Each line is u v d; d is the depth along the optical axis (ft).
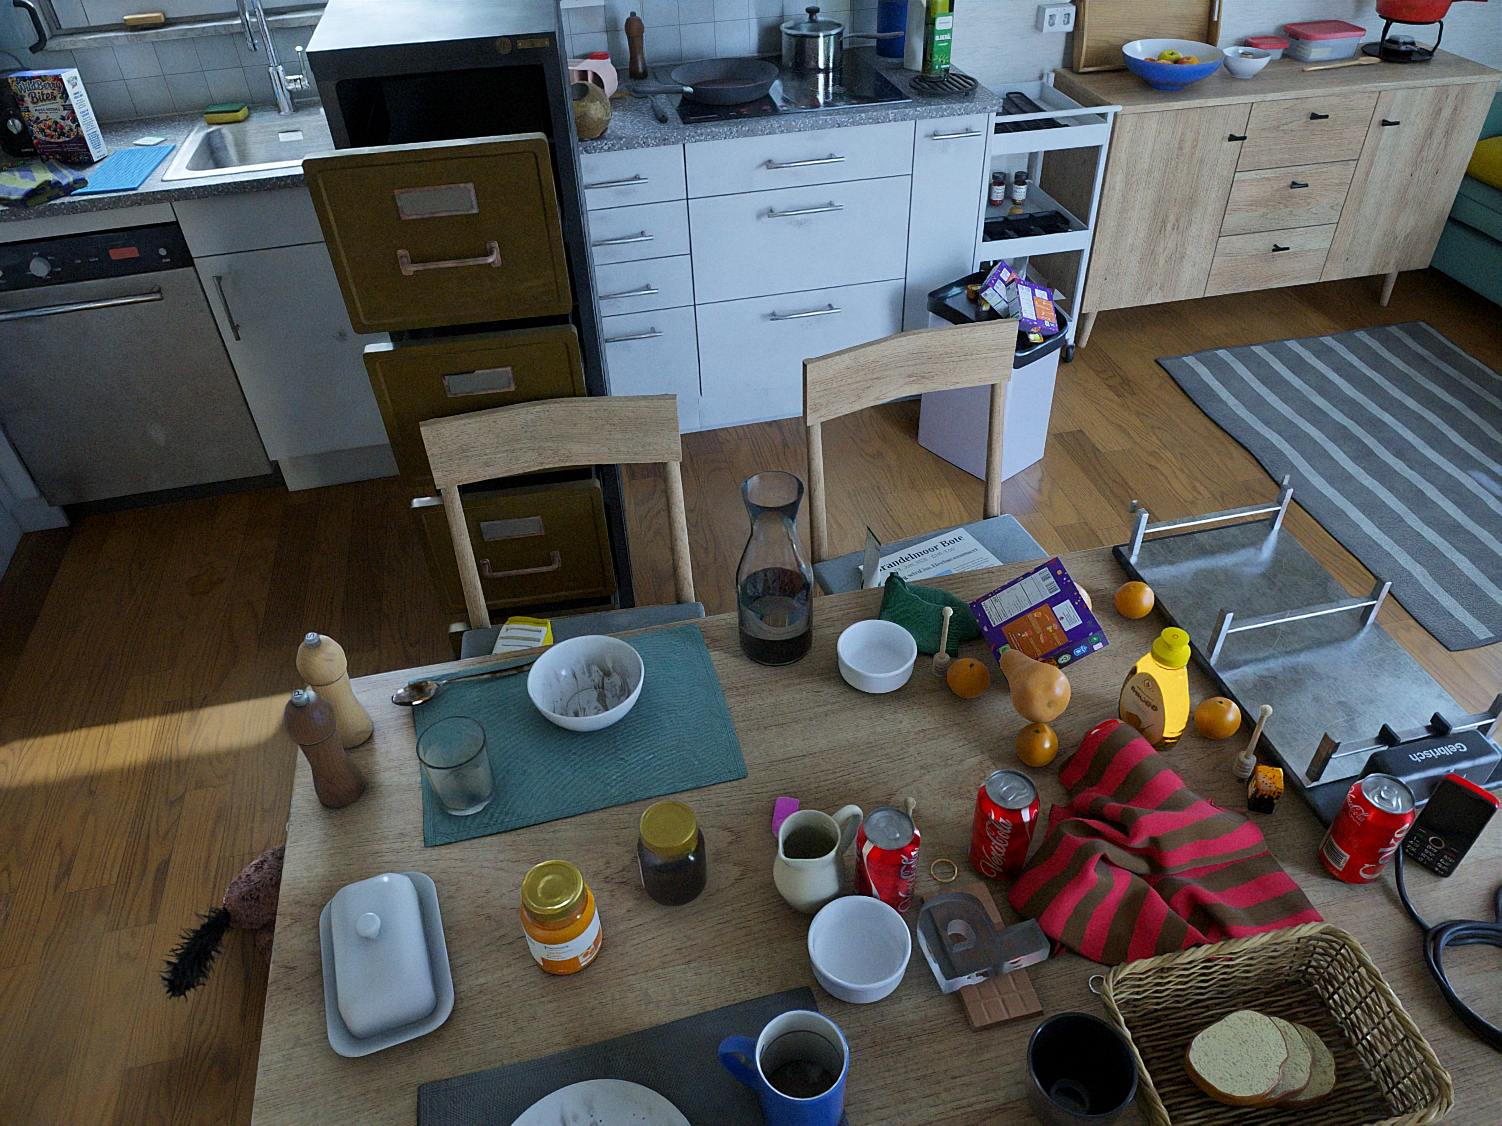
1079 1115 2.739
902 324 9.944
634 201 8.610
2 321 7.897
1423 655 7.775
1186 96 9.800
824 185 8.890
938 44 8.671
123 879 6.596
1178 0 10.365
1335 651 4.305
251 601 8.628
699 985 3.367
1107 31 10.356
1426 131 10.500
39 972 6.109
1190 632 4.416
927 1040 3.207
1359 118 10.239
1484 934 3.369
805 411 5.952
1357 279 12.619
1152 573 4.712
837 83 9.067
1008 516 6.751
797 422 10.474
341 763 3.861
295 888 3.680
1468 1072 3.068
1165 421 10.309
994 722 4.180
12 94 8.079
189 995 5.984
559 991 3.363
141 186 7.717
